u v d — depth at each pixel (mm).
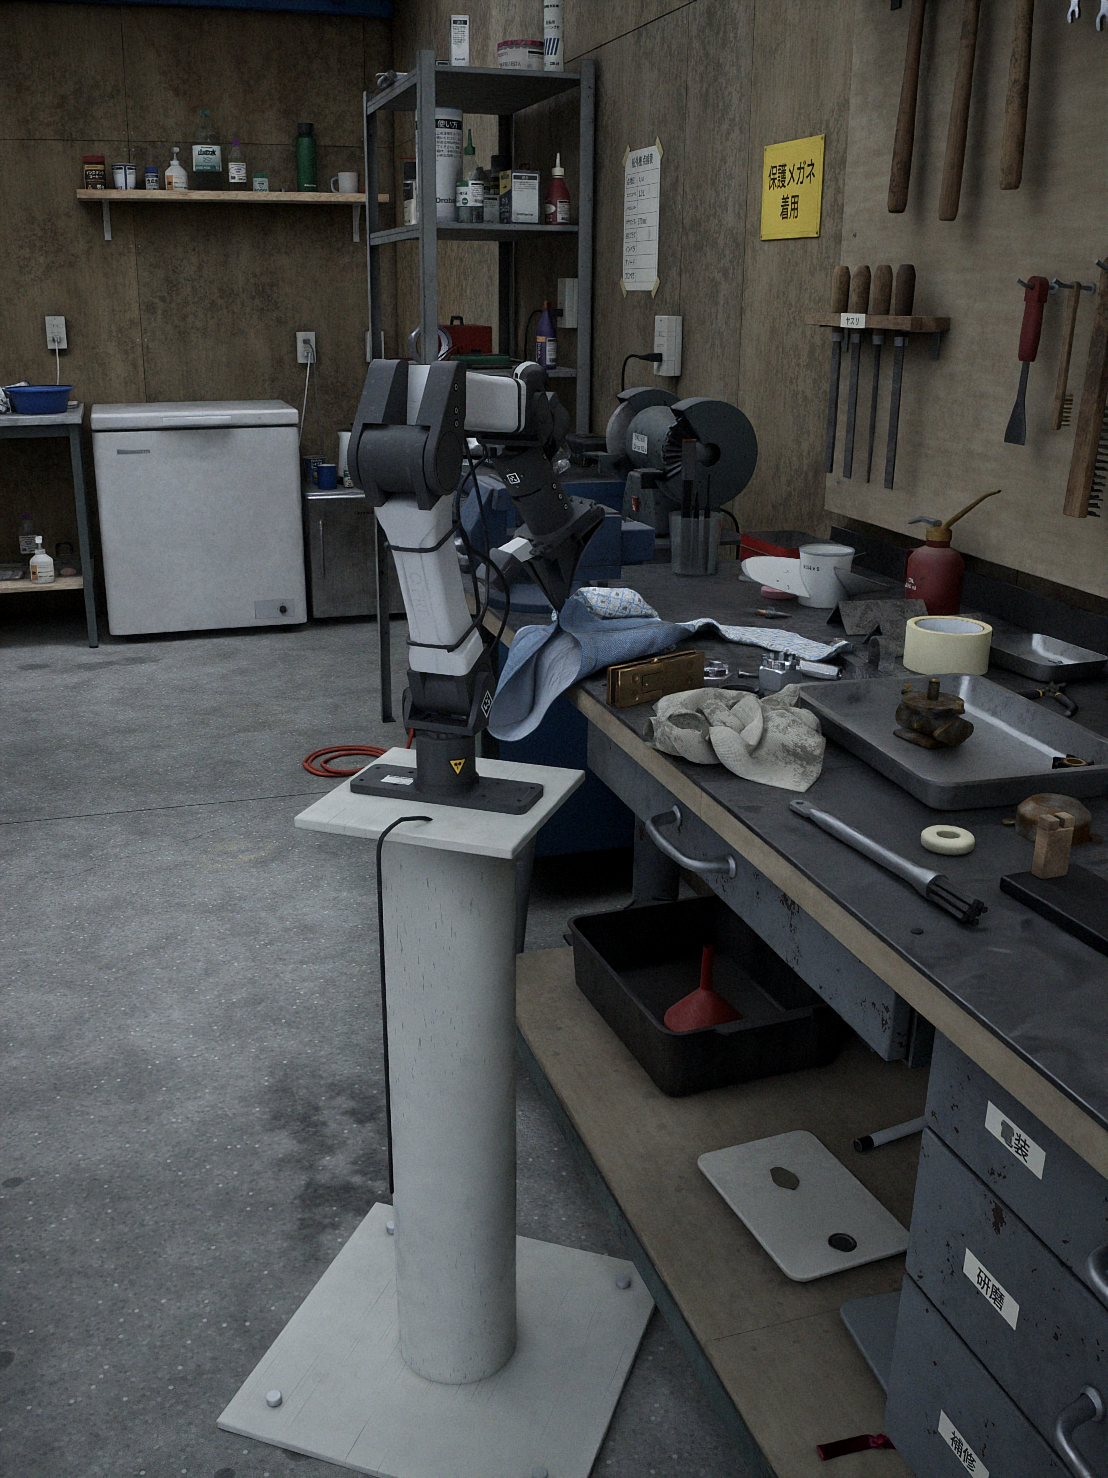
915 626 1542
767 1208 1590
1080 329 1556
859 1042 1979
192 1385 1604
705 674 1475
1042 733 1280
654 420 2303
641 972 2173
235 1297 1752
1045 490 1647
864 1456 1258
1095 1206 762
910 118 1787
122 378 5215
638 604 1695
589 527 1549
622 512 2429
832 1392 1335
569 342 3445
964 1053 881
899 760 1143
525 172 3146
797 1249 1520
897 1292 1452
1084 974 855
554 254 3495
